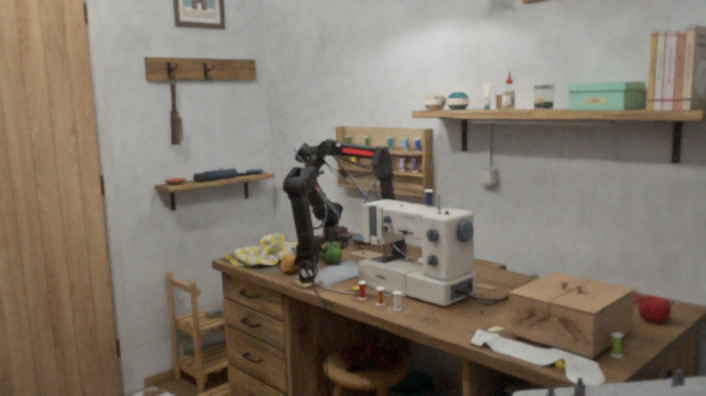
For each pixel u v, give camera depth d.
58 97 2.596
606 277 2.080
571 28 2.052
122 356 2.902
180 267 3.083
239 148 3.259
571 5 2.041
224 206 3.230
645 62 1.894
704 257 1.847
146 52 2.845
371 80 2.764
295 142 3.232
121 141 2.805
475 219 2.447
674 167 1.874
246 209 3.331
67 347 2.729
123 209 2.844
